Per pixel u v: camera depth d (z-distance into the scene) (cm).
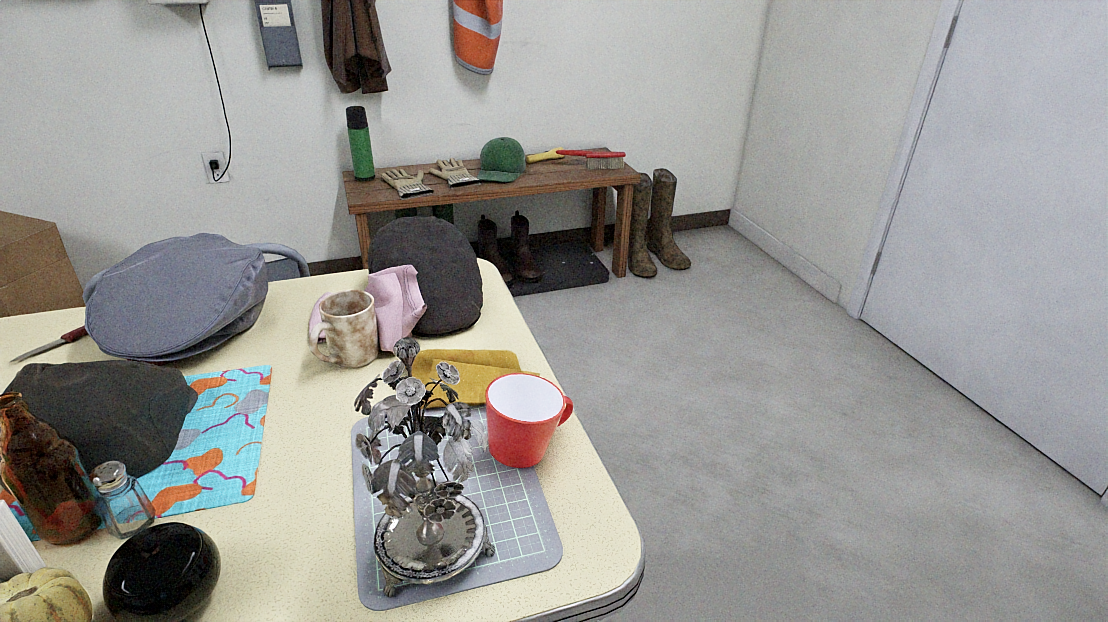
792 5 260.4
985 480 182.1
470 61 237.1
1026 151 181.4
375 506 75.4
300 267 133.5
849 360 229.9
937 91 205.0
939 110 205.4
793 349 235.1
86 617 58.4
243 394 92.3
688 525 167.1
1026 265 186.5
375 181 242.4
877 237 236.0
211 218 246.6
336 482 78.8
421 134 255.6
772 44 275.7
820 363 228.1
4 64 202.8
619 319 250.4
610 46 261.5
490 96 256.5
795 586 152.5
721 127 297.7
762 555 159.7
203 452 82.4
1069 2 165.2
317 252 267.0
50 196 225.6
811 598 149.9
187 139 230.1
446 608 64.9
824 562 158.2
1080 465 180.9
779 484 179.6
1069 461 183.6
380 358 100.5
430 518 60.0
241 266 103.5
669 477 181.1
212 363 98.7
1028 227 184.3
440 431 67.8
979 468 186.0
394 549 67.0
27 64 204.6
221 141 233.9
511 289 260.7
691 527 166.6
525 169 256.2
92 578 67.1
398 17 231.4
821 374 222.7
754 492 176.9
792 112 270.4
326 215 260.2
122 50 210.6
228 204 245.9
